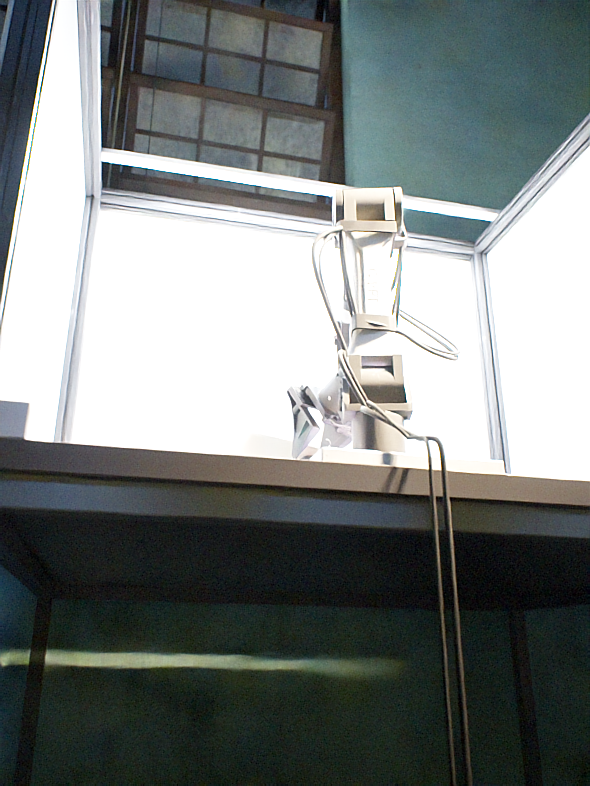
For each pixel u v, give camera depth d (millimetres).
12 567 1015
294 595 1656
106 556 1123
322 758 1809
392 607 1699
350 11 2797
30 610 1766
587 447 1604
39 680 1474
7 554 887
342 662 1905
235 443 1241
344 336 1146
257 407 1846
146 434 1753
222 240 2001
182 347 1858
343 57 2785
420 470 699
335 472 677
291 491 672
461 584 1468
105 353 1803
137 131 2474
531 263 1904
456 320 2088
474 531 700
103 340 1814
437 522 694
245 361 1885
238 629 1870
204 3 2668
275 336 1932
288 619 1911
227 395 1839
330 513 672
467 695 1955
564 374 1714
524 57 2951
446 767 1874
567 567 1189
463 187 2613
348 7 2805
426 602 1722
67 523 850
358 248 915
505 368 1987
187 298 1912
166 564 1210
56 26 1116
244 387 1857
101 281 1871
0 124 729
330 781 1794
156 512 635
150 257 1930
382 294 888
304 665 1878
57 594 1540
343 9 2855
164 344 1849
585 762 1968
